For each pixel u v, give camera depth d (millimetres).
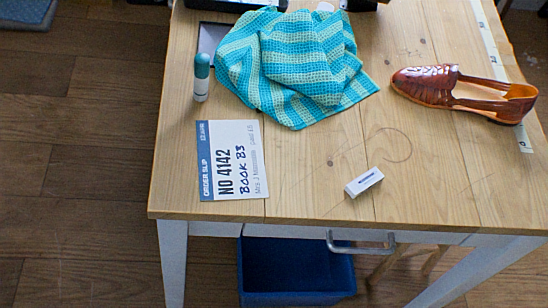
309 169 822
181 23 958
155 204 748
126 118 1717
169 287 1075
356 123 889
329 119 885
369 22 1040
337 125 881
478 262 1028
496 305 1549
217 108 862
